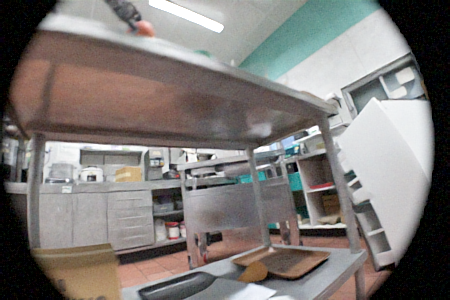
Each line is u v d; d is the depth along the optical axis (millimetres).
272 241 2121
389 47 1821
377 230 911
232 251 1957
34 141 596
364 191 1003
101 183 1956
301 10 2821
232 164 1712
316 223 2026
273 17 3012
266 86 553
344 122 2103
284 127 1004
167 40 3215
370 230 989
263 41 3527
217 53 3704
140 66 405
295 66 2925
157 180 2309
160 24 2879
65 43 305
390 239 790
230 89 545
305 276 571
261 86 544
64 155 2378
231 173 1690
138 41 354
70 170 2019
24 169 1779
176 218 2943
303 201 2700
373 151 892
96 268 316
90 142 772
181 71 442
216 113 735
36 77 391
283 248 875
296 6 2823
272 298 454
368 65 2044
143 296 558
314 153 1978
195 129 863
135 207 2078
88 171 2188
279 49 3201
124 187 2078
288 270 643
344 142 1096
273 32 3320
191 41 3323
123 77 463
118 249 1843
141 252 2014
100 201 1901
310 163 2333
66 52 325
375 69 1979
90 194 1869
